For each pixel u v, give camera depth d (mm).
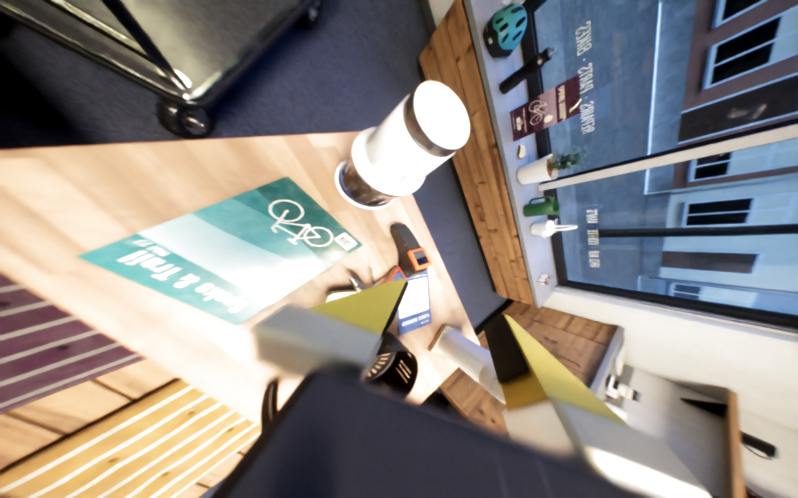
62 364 337
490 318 1952
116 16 350
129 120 630
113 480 384
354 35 978
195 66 515
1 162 177
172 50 491
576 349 1325
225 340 280
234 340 286
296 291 325
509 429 51
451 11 876
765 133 656
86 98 583
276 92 831
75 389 376
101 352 359
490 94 941
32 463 341
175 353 253
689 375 1231
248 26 562
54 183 193
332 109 960
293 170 303
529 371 55
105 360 364
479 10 832
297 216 309
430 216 1392
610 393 1165
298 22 847
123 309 225
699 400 1162
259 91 800
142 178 222
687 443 1064
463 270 1667
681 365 1233
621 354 1323
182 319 253
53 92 553
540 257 1456
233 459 533
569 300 1585
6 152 178
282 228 300
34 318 318
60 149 192
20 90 527
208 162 251
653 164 876
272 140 285
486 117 1025
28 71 530
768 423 1048
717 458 989
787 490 856
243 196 270
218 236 260
